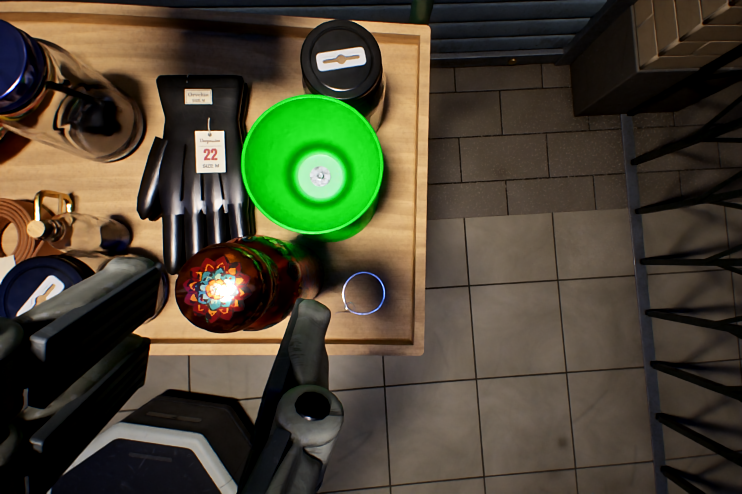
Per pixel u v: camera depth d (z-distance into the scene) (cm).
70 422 10.0
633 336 125.8
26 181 42.6
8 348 7.7
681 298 127.4
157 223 43.2
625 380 124.9
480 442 121.2
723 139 96.8
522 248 125.2
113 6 42.0
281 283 26.9
